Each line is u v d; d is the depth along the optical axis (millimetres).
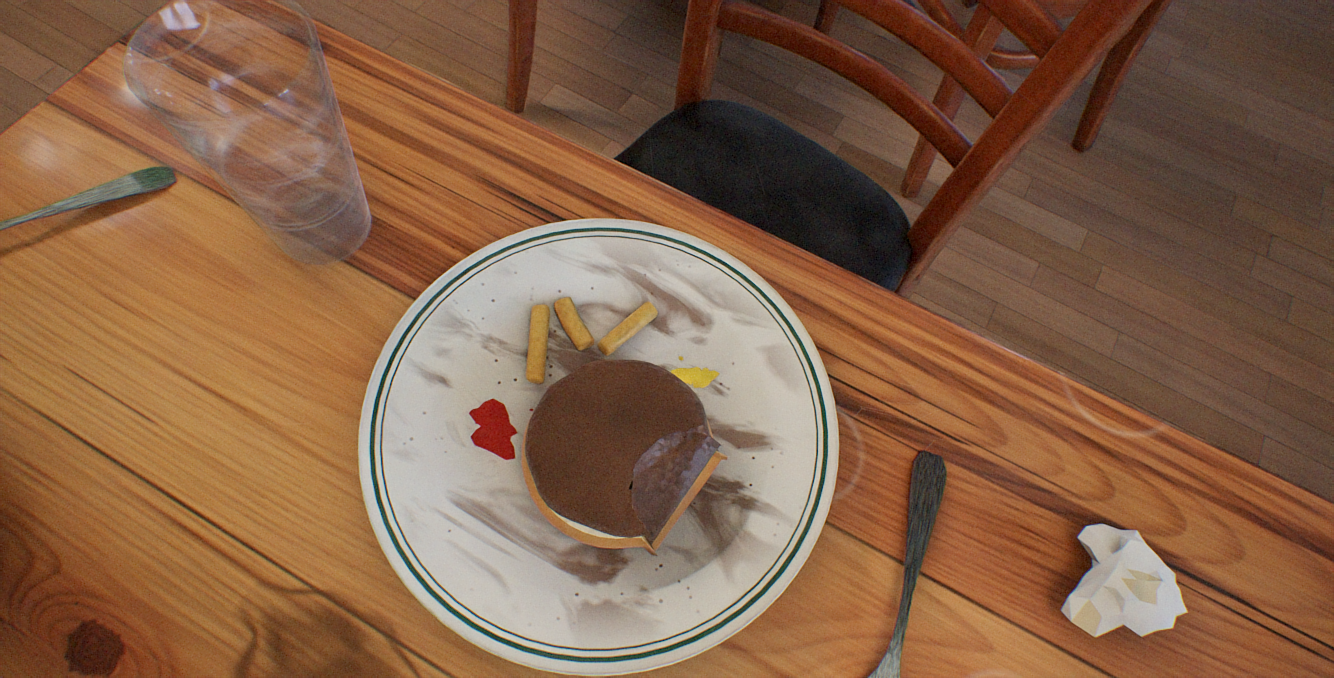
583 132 1516
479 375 447
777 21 844
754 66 1622
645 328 467
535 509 414
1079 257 1441
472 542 396
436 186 516
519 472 422
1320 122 1634
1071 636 406
